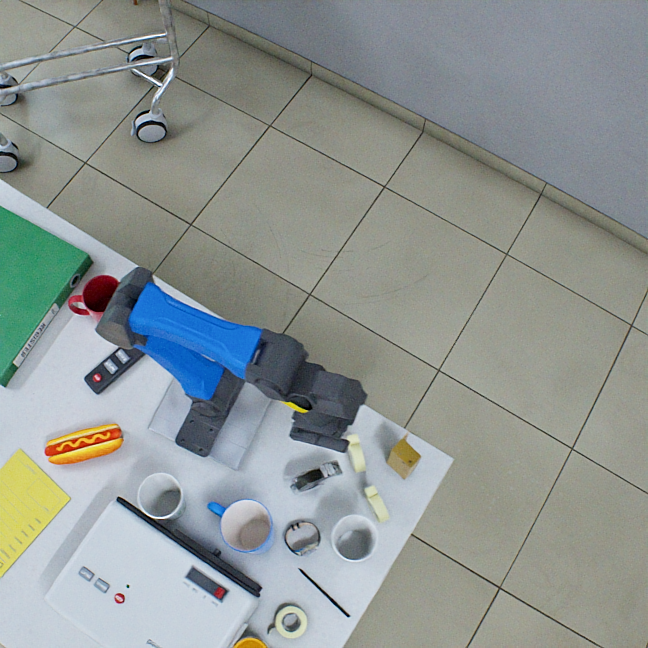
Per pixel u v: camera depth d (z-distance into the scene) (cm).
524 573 208.5
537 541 212.0
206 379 129.4
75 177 255.6
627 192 230.4
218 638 122.9
